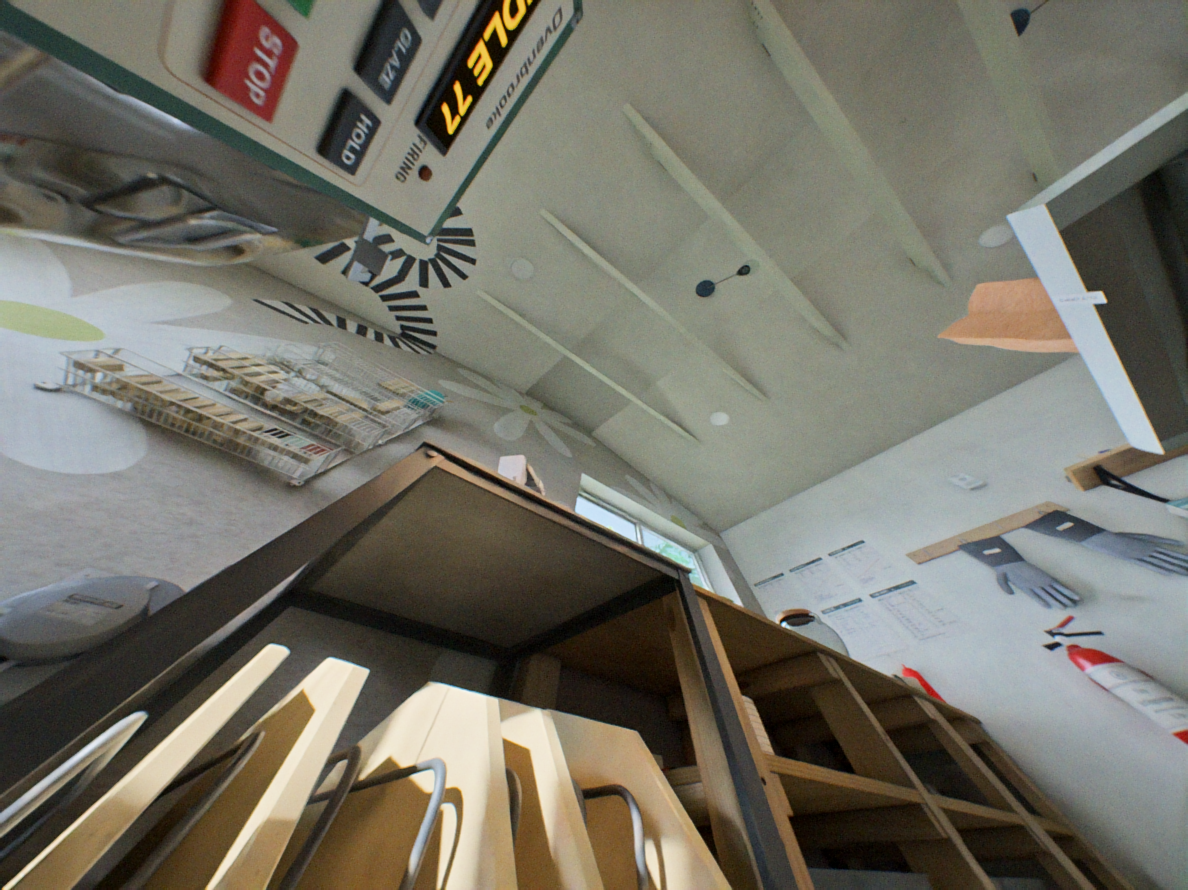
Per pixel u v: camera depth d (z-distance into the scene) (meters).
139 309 0.878
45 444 0.537
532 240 1.648
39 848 0.303
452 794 0.223
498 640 0.683
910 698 0.880
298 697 0.298
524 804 0.240
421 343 1.917
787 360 2.069
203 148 0.185
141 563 0.494
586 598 0.587
